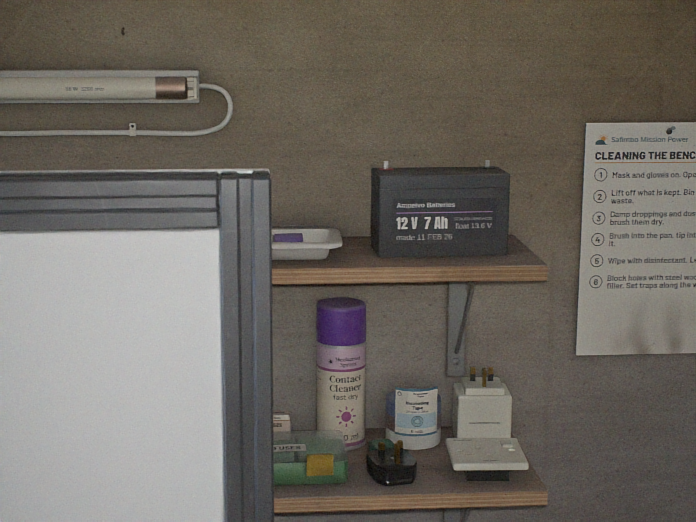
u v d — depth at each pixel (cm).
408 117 153.8
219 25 149.5
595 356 162.4
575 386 163.0
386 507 140.6
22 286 75.7
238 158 153.1
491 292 159.4
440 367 160.9
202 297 76.9
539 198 157.3
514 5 152.0
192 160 152.7
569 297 160.6
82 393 77.4
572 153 156.4
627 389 163.7
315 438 149.5
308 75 151.7
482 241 144.7
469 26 152.1
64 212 72.1
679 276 160.5
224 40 150.0
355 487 142.3
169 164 152.6
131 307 76.6
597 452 165.2
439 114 154.0
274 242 140.9
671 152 157.0
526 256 144.8
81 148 151.3
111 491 78.9
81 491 78.7
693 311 161.6
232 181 72.5
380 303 158.4
